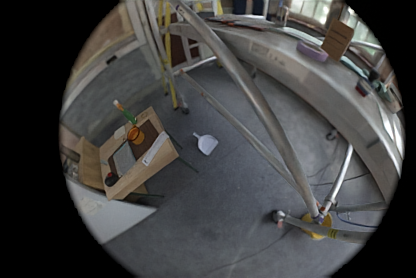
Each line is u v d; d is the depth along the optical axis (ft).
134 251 2.058
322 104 0.762
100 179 1.612
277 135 1.156
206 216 3.262
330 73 0.698
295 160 1.198
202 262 2.367
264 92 6.165
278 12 1.409
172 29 1.933
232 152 4.423
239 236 2.946
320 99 0.754
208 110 5.405
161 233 2.767
